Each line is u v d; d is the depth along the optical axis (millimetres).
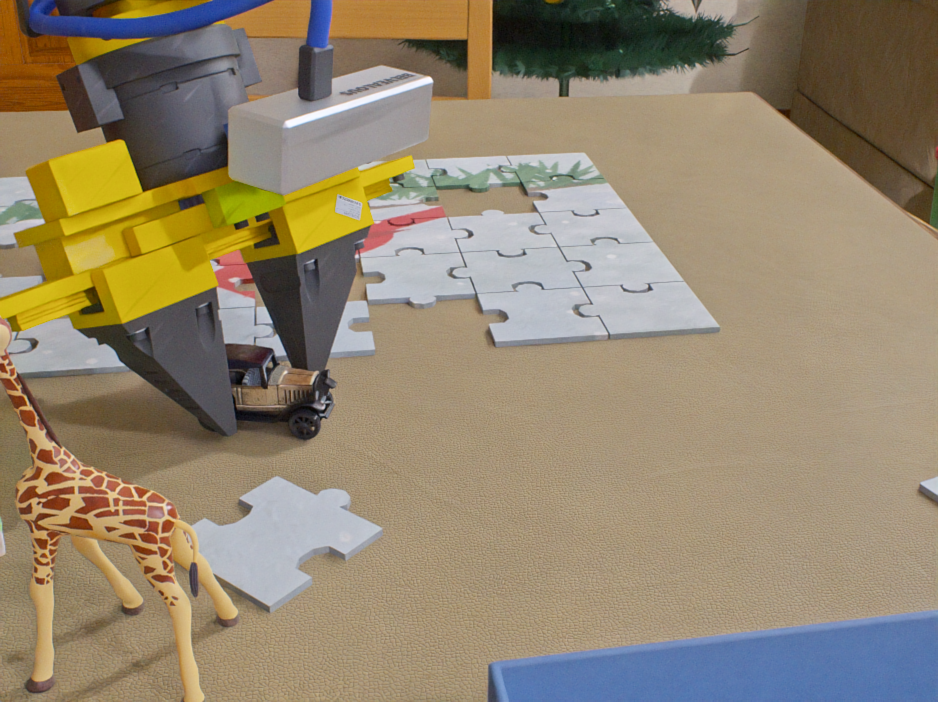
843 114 2763
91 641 371
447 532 424
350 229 486
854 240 678
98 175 406
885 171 2585
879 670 319
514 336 558
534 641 372
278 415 477
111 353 541
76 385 519
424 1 1345
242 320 572
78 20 411
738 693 313
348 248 490
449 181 758
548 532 424
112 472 457
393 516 432
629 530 425
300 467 461
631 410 502
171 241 428
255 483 451
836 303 601
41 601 341
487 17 1349
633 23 2731
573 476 457
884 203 734
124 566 405
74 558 409
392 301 598
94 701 348
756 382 525
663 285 612
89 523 330
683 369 536
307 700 348
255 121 378
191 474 456
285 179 381
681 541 419
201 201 450
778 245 671
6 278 616
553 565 407
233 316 576
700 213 716
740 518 432
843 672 317
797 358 546
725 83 3231
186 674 339
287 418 482
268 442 478
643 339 563
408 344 557
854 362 543
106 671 359
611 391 517
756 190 754
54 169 396
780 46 3201
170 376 440
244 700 348
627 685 305
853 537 422
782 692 316
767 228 694
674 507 438
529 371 533
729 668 308
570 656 298
